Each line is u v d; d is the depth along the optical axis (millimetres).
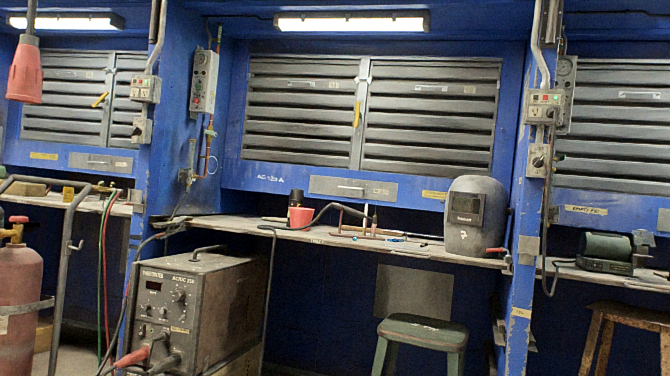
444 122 2105
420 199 2109
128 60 2600
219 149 2367
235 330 1858
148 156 1873
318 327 2718
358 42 2213
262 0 1858
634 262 1585
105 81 2639
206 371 1669
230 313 1813
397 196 2138
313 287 2734
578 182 1945
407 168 2146
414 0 1690
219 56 2286
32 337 1628
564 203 1942
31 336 1622
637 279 1556
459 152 2083
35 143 2746
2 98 2780
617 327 2290
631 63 1944
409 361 2565
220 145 2372
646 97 1886
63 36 2711
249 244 2791
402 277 2588
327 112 2263
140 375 1646
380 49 2181
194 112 2116
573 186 1951
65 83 2720
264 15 2023
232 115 2390
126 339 1648
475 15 1792
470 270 2489
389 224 2619
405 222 2594
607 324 1829
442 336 1717
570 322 2348
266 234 1838
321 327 2713
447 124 2101
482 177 1713
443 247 1932
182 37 2001
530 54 1780
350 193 2198
